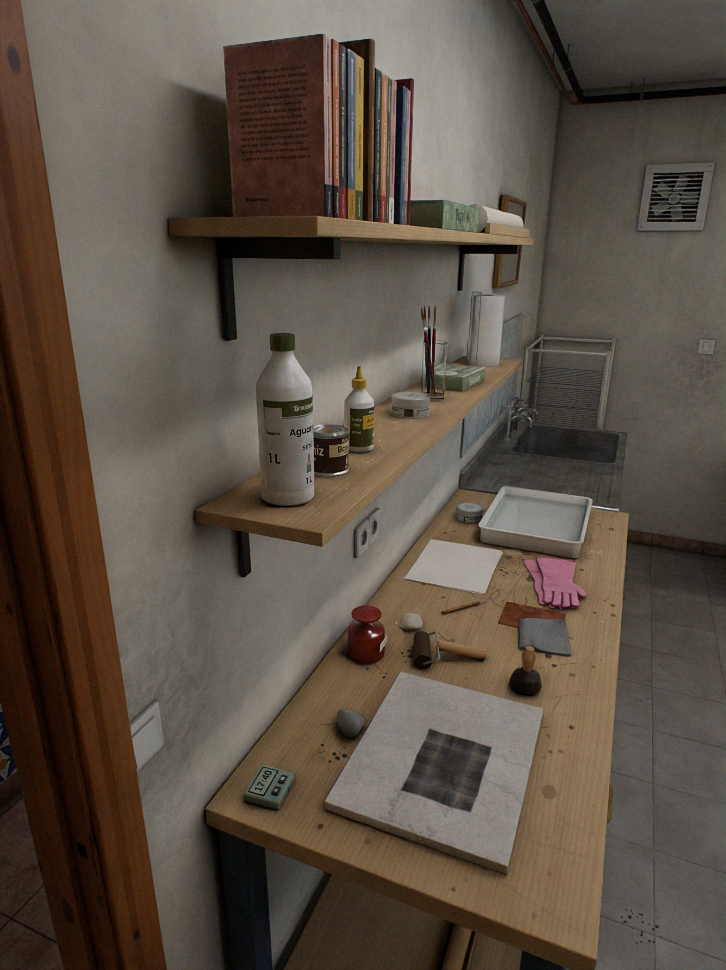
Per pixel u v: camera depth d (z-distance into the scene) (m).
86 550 0.762
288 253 0.895
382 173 0.962
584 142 3.644
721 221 3.514
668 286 3.713
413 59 1.533
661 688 2.843
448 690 1.399
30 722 0.809
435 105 1.723
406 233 1.034
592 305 3.902
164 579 0.936
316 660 1.511
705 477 3.969
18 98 0.601
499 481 2.740
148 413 0.853
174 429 0.908
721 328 3.678
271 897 1.466
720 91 3.201
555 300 3.974
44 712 0.811
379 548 1.822
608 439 3.474
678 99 3.415
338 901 1.677
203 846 1.150
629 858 2.048
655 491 4.112
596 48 2.829
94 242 0.730
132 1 0.730
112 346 0.777
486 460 2.990
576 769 1.214
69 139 0.679
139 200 0.784
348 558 1.608
